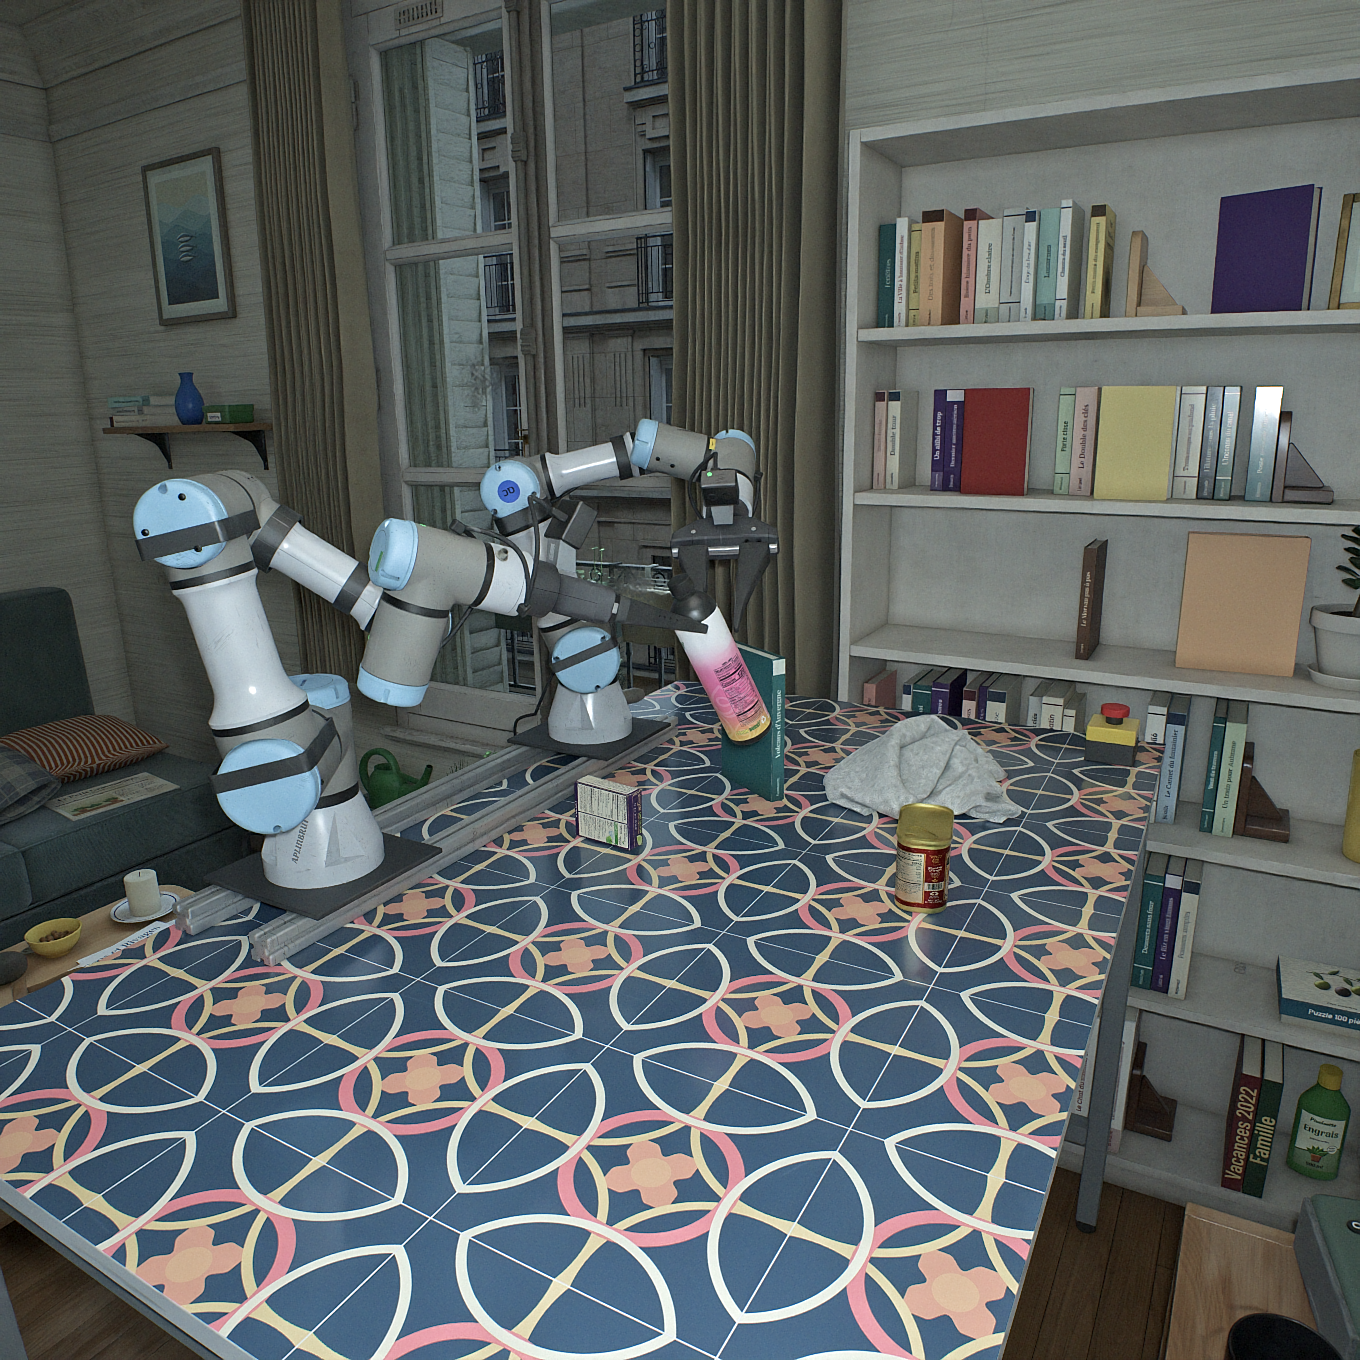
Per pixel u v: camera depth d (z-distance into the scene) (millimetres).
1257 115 1458
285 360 2536
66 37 2863
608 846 1208
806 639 1995
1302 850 1597
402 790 2798
